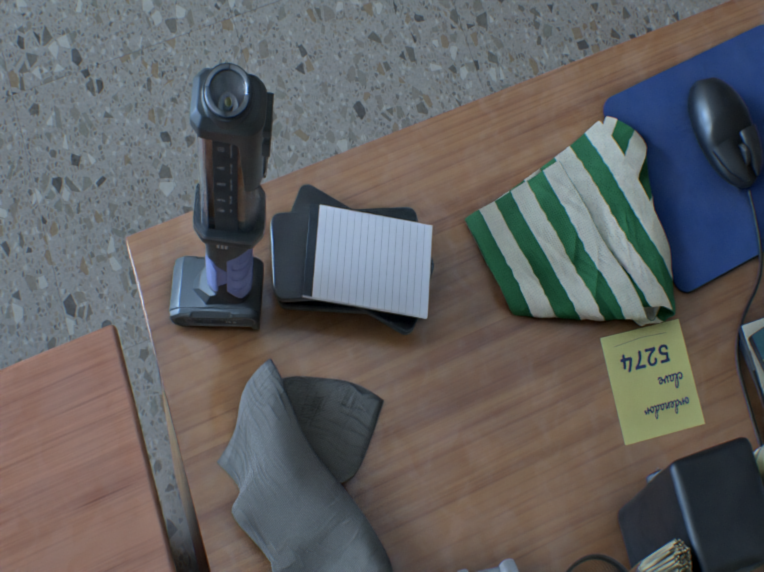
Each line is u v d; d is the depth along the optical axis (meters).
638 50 1.314
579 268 1.216
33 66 2.009
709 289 1.241
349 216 1.169
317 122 2.044
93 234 1.938
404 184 1.233
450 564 1.127
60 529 1.072
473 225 1.219
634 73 1.305
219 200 0.955
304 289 1.140
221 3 2.087
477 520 1.142
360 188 1.225
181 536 1.818
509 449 1.166
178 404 1.138
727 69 1.316
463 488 1.149
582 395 1.191
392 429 1.157
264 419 1.104
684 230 1.253
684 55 1.319
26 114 1.983
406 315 1.156
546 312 1.199
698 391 1.207
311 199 1.184
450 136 1.255
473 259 1.218
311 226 1.159
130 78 2.024
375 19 2.115
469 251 1.220
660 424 1.192
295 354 1.167
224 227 0.995
